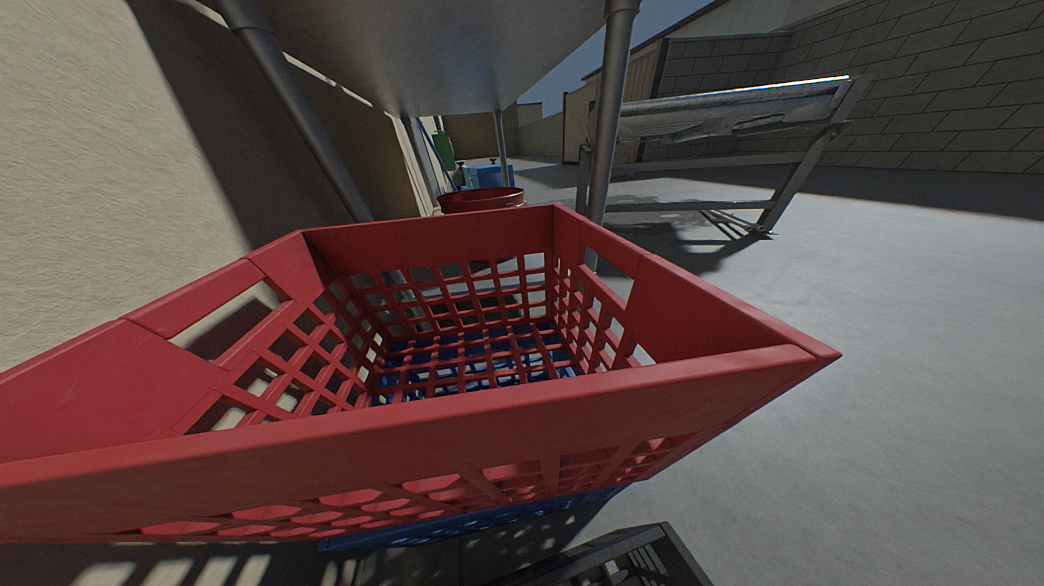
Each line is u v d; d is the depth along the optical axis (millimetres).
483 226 340
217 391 185
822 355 86
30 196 178
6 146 174
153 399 151
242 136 373
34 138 186
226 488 95
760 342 103
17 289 165
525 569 341
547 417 88
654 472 228
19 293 165
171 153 274
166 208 257
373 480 115
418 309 730
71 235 192
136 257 225
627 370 86
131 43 263
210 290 196
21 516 86
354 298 396
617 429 111
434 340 473
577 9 420
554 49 590
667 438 166
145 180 246
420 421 77
